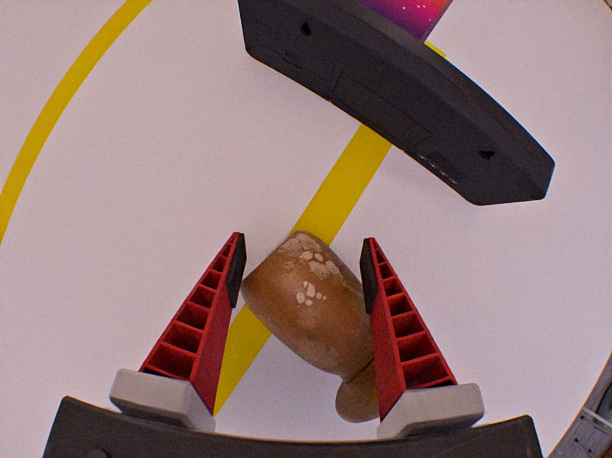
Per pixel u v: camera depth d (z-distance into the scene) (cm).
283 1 10.7
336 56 12.9
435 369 9.1
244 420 17.6
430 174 18.7
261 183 17.7
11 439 15.2
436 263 18.7
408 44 11.2
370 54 11.4
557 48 20.2
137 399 6.8
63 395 16.2
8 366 15.6
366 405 12.6
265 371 17.7
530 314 19.6
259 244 17.7
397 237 18.5
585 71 20.6
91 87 16.5
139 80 16.9
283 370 17.8
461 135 12.8
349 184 18.1
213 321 10.2
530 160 11.8
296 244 13.6
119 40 16.6
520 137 11.7
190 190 17.3
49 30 15.8
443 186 18.8
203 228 17.4
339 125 18.1
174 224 17.2
